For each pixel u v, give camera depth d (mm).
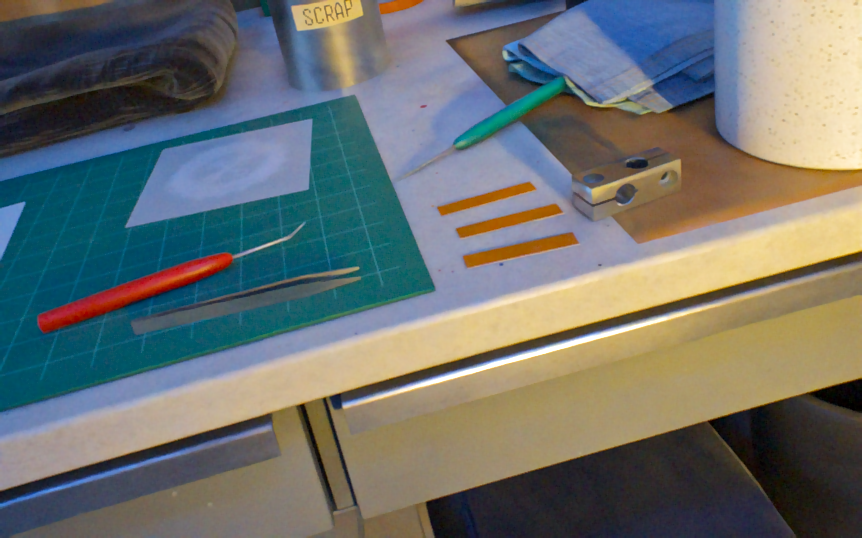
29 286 456
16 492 364
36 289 451
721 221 385
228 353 365
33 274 469
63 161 643
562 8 759
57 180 599
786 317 439
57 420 347
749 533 744
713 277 378
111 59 653
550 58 577
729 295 391
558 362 385
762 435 849
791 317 439
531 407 433
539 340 387
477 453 439
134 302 414
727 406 460
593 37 577
